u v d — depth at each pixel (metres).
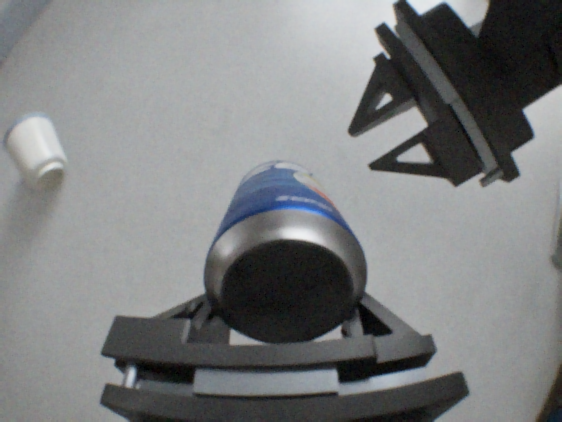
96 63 0.331
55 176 0.284
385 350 0.090
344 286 0.094
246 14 0.360
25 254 0.281
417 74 0.112
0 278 0.269
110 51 0.336
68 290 0.281
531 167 0.366
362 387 0.066
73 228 0.294
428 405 0.052
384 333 0.103
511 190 0.353
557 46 0.079
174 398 0.059
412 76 0.113
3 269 0.272
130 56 0.336
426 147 0.124
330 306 0.099
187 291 0.297
